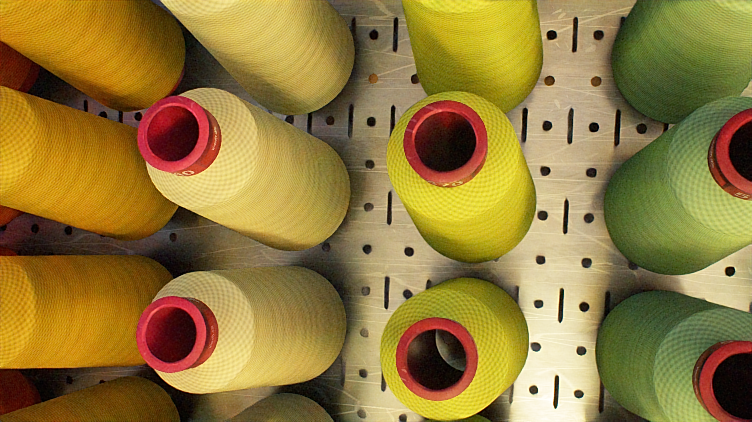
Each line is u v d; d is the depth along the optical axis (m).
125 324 0.378
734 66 0.287
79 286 0.347
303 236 0.378
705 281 0.395
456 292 0.278
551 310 0.414
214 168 0.280
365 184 0.432
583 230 0.407
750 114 0.228
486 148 0.245
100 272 0.371
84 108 0.469
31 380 0.486
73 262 0.360
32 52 0.339
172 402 0.440
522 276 0.416
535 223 0.413
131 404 0.405
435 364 0.356
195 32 0.306
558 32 0.403
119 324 0.373
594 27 0.399
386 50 0.424
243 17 0.292
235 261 0.453
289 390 0.451
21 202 0.325
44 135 0.314
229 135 0.281
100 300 0.358
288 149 0.319
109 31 0.355
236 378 0.294
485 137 0.245
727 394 0.289
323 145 0.386
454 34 0.281
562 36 0.403
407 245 0.429
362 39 0.427
